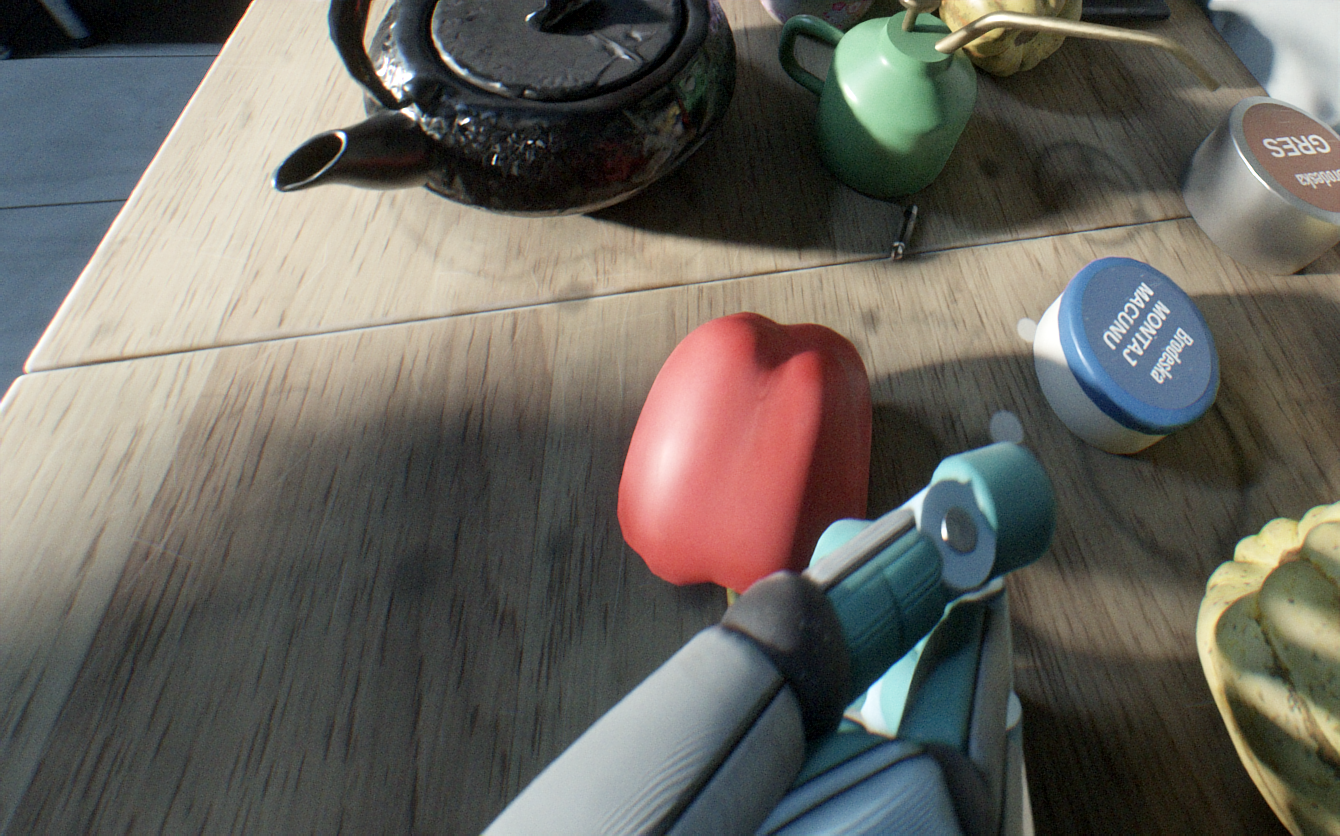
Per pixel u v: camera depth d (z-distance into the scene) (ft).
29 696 0.572
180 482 0.688
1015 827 0.355
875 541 0.373
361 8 0.658
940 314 1.038
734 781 0.261
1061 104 1.464
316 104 1.018
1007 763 0.391
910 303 1.038
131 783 0.554
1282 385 1.106
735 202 1.085
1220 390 1.070
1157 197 1.338
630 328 0.907
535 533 0.732
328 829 0.563
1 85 3.553
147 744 0.570
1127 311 0.964
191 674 0.602
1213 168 1.284
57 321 0.755
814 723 0.302
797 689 0.303
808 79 1.241
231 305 0.808
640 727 0.270
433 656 0.648
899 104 1.037
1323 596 0.666
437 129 0.788
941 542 0.387
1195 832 0.699
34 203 3.209
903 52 1.035
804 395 0.660
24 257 3.048
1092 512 0.893
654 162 0.895
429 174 0.806
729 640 0.309
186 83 3.822
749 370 0.667
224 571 0.652
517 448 0.781
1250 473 0.987
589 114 0.828
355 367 0.796
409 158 0.779
